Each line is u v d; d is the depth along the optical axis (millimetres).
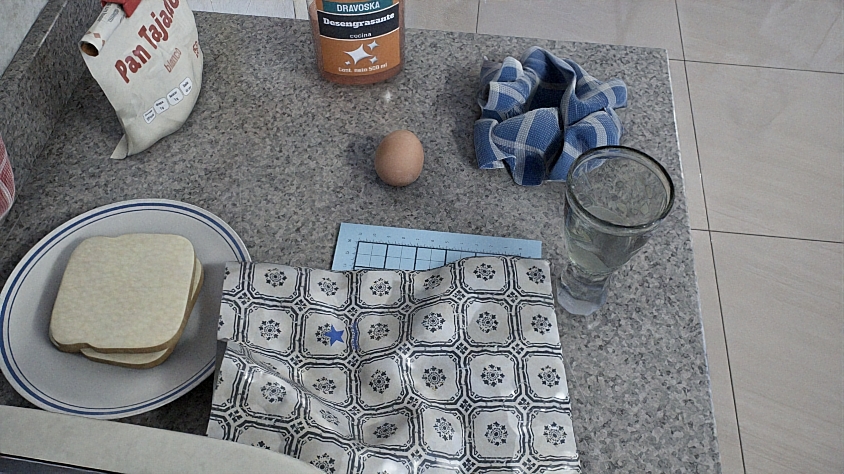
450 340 558
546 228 645
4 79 638
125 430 340
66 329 543
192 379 539
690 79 2055
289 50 769
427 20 2176
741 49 2130
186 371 549
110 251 585
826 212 1797
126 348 539
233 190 662
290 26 790
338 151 691
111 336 542
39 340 564
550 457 524
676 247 636
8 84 635
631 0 2248
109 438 338
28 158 662
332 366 560
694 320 595
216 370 541
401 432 512
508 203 659
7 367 540
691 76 2061
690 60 2099
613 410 550
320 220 645
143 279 572
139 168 674
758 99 2015
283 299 577
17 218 640
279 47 771
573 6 2226
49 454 333
